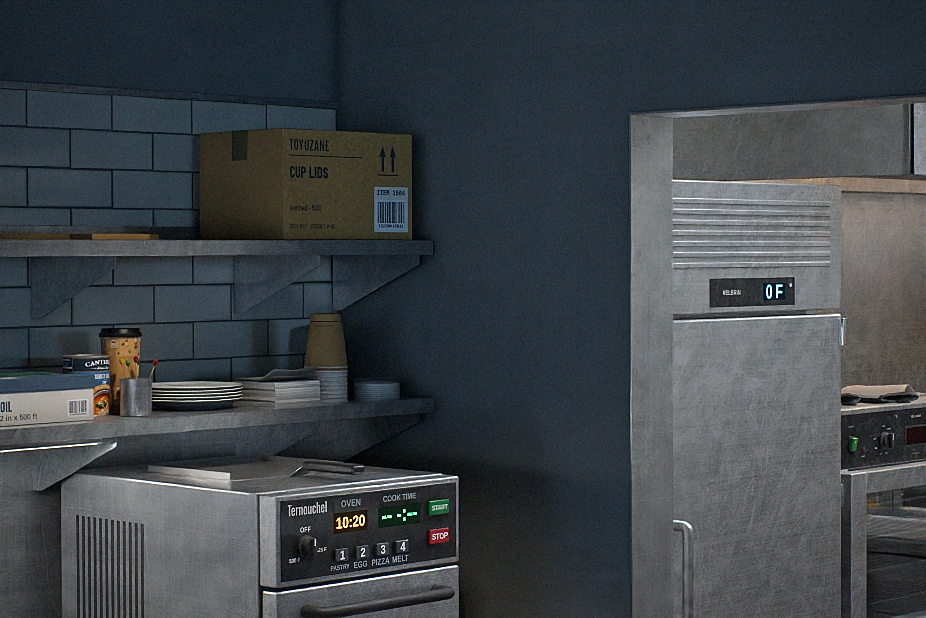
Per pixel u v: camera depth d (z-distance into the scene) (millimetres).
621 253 4196
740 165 5070
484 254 4449
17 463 4156
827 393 4799
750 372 4594
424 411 4529
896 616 5164
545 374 4339
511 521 4411
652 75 4133
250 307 4502
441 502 3999
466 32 4471
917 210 6407
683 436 4432
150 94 4374
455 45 4494
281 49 4628
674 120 5203
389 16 4628
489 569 4457
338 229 4368
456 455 4516
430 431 4568
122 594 4019
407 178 4505
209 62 4487
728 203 4524
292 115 4654
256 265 4486
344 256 4710
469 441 4489
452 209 4510
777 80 3933
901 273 6350
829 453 4808
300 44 4667
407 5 4589
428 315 4565
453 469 4523
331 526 3812
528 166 4359
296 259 4400
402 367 4622
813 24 3876
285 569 3736
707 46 4041
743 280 4571
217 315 4512
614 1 4195
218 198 4397
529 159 4357
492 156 4427
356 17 4699
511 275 4398
